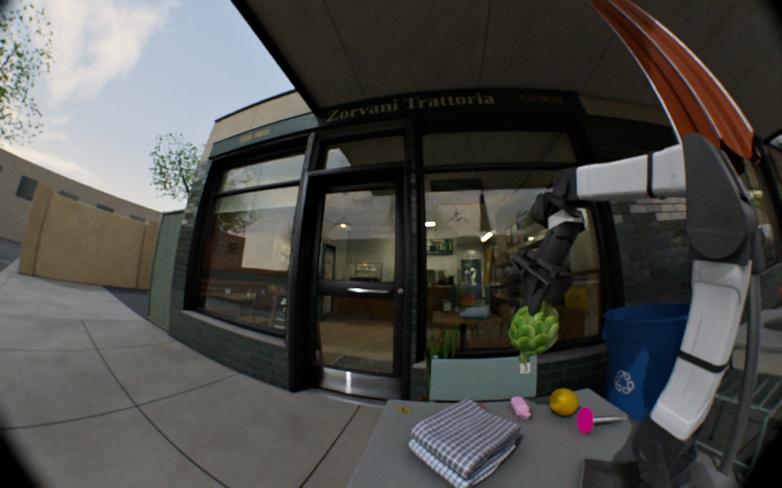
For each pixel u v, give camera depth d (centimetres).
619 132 145.9
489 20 117.9
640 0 56.0
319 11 116.5
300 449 82.3
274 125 235.7
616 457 13.6
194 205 240.6
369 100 210.4
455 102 188.4
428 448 25.2
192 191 251.1
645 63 31.9
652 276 108.3
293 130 224.0
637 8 27.5
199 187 248.2
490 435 25.3
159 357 134.6
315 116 222.3
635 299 109.0
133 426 47.1
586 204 31.7
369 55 158.9
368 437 101.1
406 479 21.7
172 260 231.8
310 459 75.7
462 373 60.1
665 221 114.3
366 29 134.4
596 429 22.3
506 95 179.5
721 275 6.6
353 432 105.3
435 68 170.1
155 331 190.6
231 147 247.2
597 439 19.7
